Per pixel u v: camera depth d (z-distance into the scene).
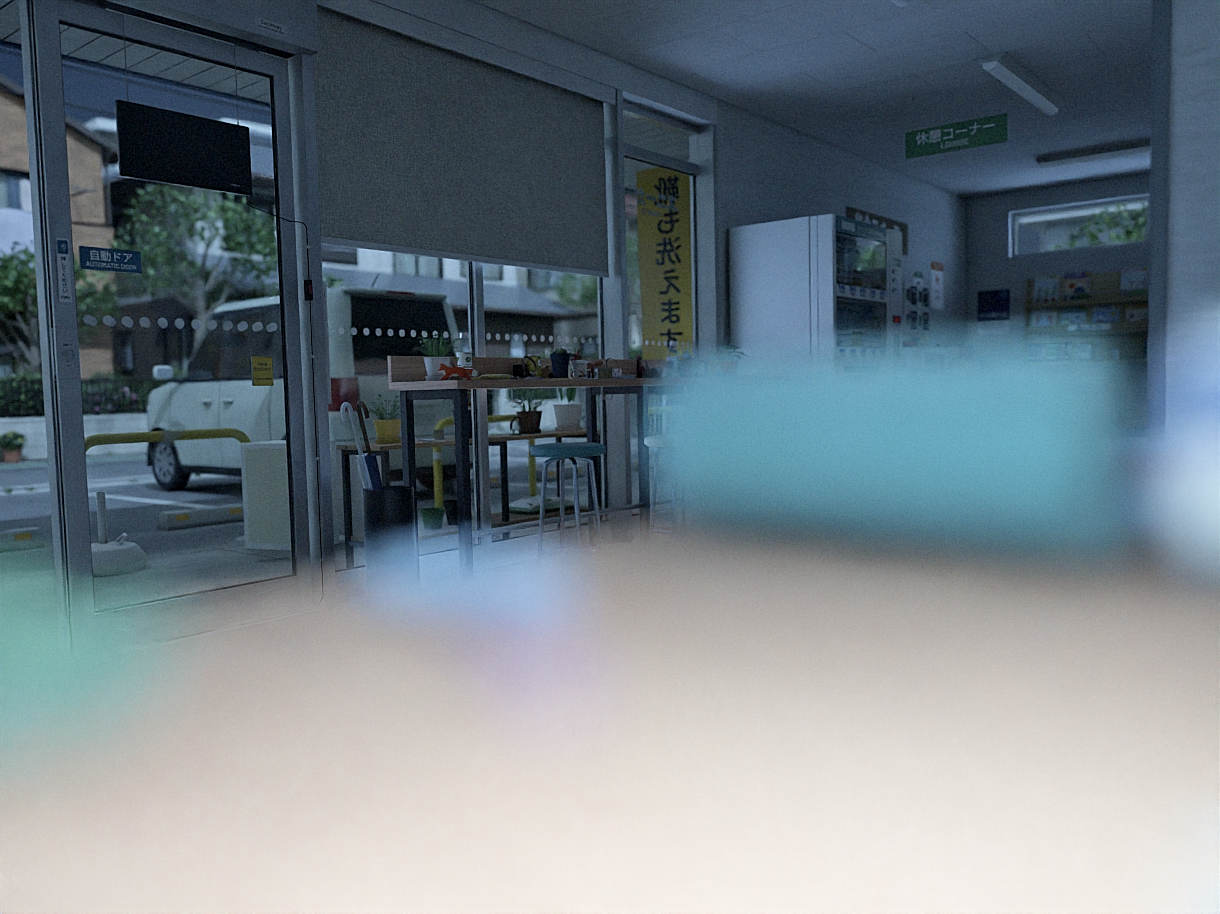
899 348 6.343
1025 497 0.305
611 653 0.231
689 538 0.405
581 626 0.258
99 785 0.158
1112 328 8.508
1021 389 0.308
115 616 0.221
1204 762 0.157
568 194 5.003
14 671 0.197
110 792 0.155
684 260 6.399
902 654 0.224
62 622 0.211
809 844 0.132
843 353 0.371
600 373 4.523
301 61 3.707
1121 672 0.206
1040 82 5.741
